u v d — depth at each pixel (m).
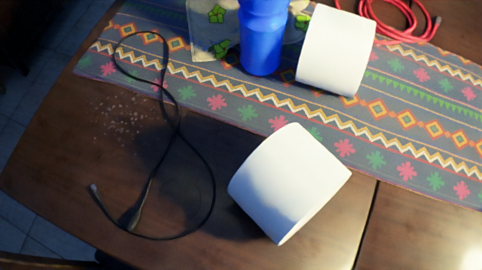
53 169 0.563
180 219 0.528
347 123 0.594
